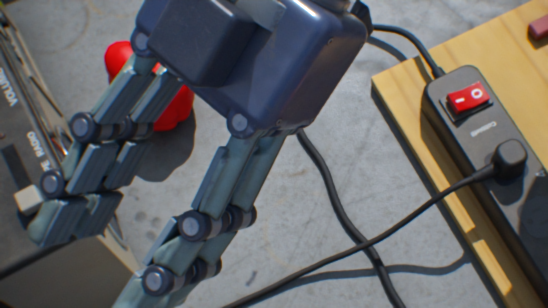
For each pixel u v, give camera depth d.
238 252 0.774
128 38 0.870
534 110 0.798
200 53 0.344
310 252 0.771
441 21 0.858
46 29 0.879
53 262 0.606
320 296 0.754
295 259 0.769
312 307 0.751
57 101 0.846
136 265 0.747
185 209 0.794
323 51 0.354
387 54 0.847
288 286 0.759
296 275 0.754
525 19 0.837
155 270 0.389
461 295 0.748
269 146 0.398
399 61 0.843
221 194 0.378
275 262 0.769
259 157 0.398
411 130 0.797
